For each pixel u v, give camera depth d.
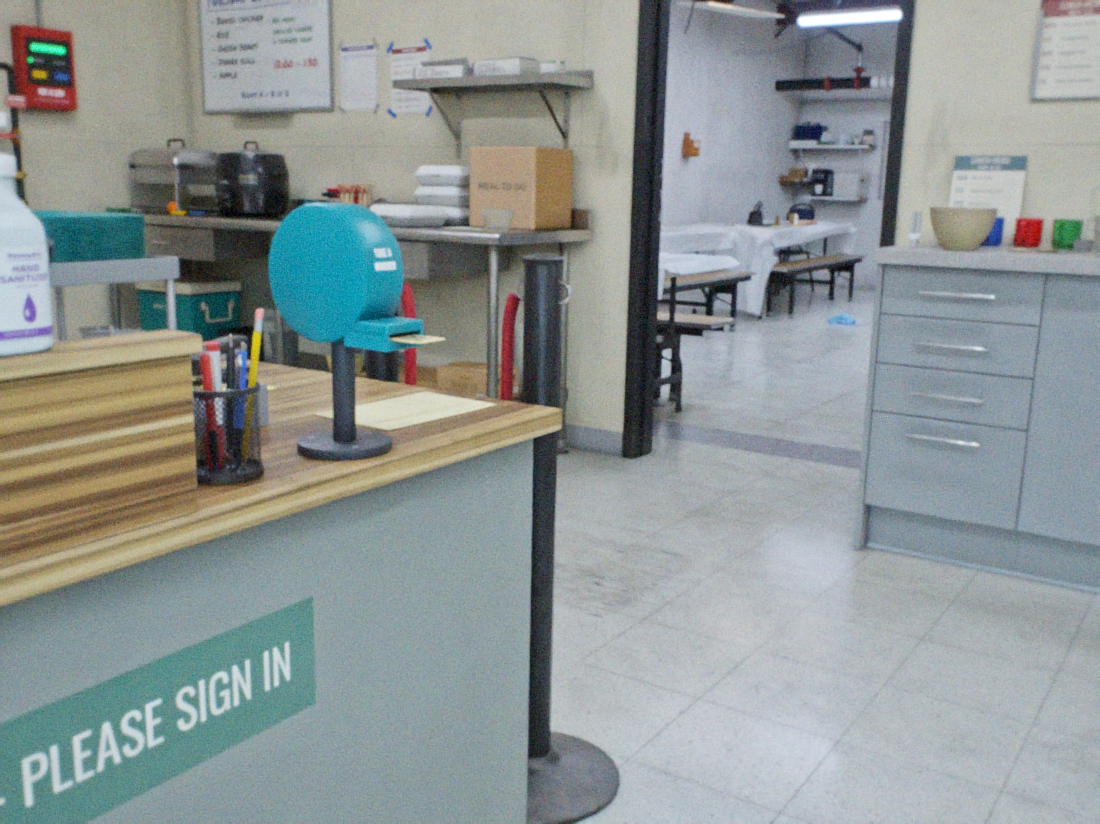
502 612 1.520
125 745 1.014
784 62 11.583
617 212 4.173
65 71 4.787
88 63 4.955
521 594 1.555
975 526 3.122
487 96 4.423
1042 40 3.259
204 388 1.084
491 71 4.187
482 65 4.208
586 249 4.278
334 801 1.274
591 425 4.401
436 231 3.888
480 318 4.630
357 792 1.307
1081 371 2.841
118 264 2.876
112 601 0.982
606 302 4.267
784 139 11.866
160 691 1.040
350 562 1.242
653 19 3.981
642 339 4.241
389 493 1.283
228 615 1.099
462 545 1.419
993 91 3.363
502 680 1.544
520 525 1.529
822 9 10.993
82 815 0.985
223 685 1.105
